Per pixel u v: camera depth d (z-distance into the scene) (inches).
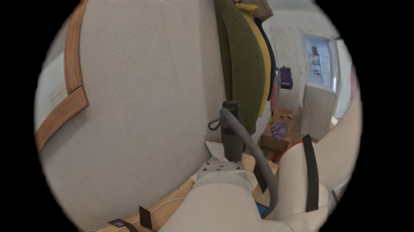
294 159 3.46
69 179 3.04
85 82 4.81
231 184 3.25
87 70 4.65
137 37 6.99
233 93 15.09
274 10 43.49
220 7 10.01
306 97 39.97
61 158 2.78
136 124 9.05
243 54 11.69
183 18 9.38
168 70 10.22
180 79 11.42
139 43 7.36
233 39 11.31
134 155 9.21
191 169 15.26
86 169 5.22
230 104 11.01
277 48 56.60
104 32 4.42
